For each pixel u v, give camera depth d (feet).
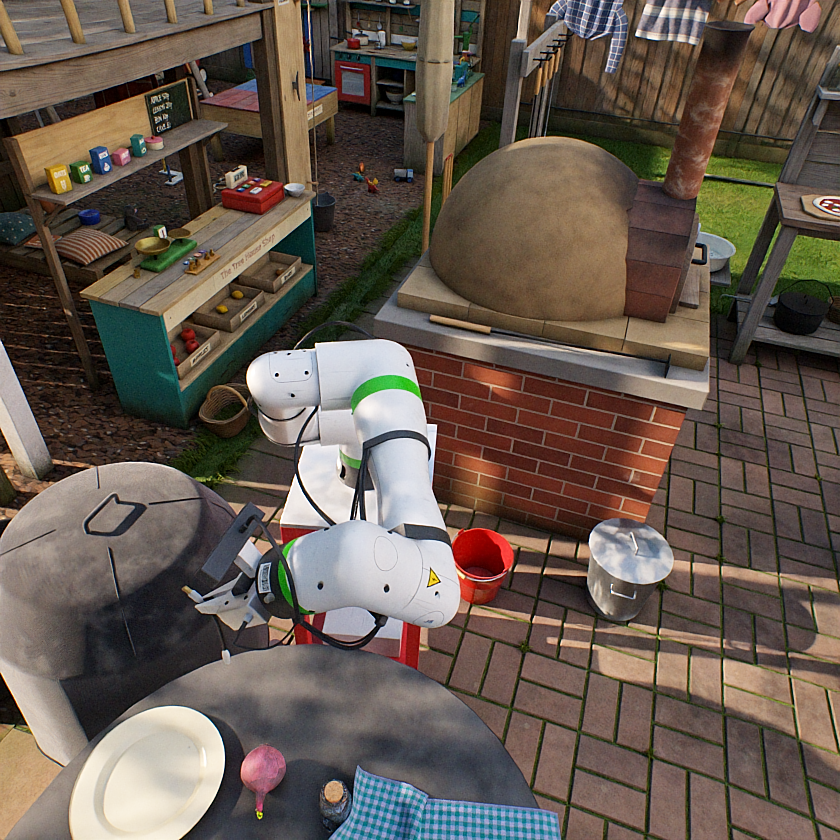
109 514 5.068
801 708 7.284
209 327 11.213
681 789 6.559
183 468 9.539
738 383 12.036
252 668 4.318
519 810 3.744
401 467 3.308
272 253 13.015
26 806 6.217
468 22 22.170
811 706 7.311
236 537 2.933
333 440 5.082
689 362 7.223
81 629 4.574
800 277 15.505
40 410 10.439
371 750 3.958
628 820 6.316
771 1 16.481
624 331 7.432
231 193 11.317
